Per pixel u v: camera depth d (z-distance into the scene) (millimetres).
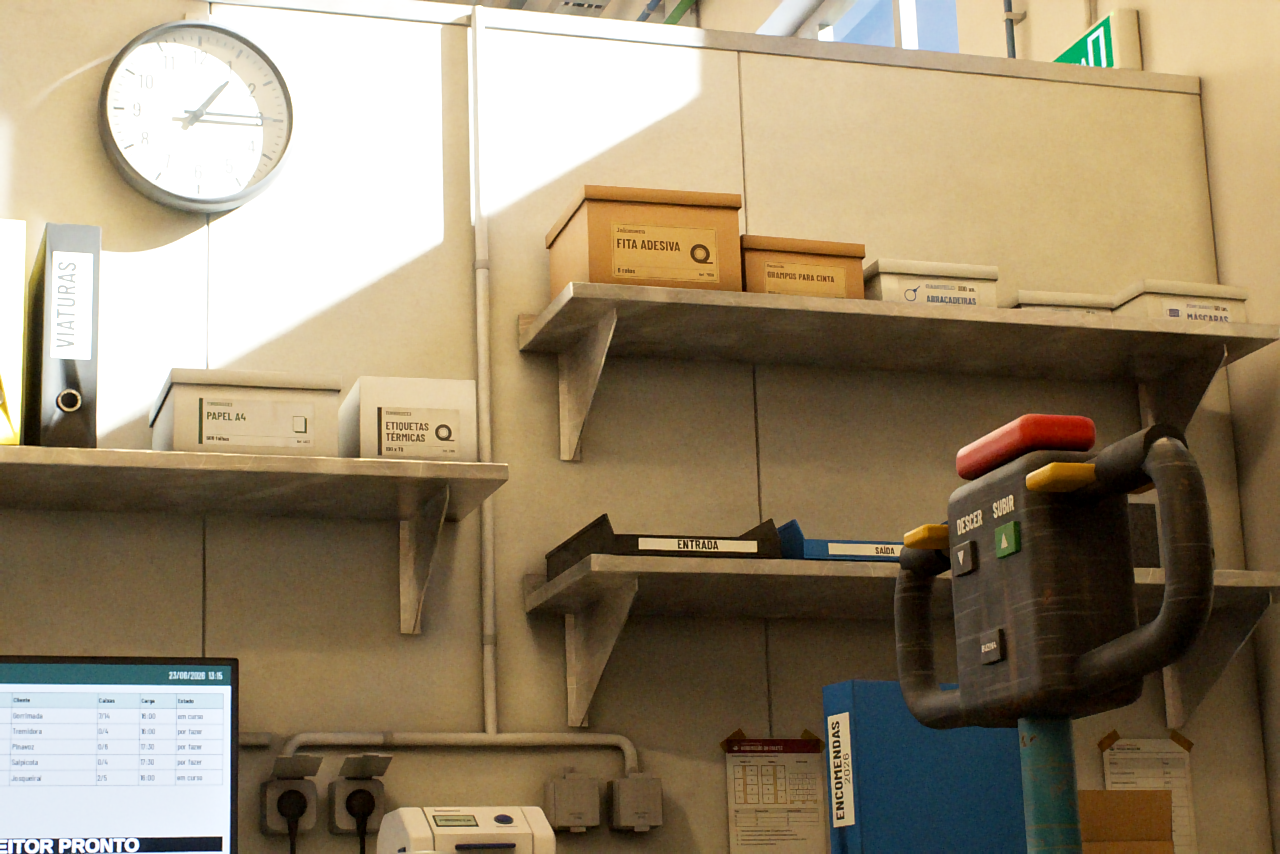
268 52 3734
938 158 4122
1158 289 3927
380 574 3641
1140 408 4117
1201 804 3976
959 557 1740
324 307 3717
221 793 3339
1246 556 4119
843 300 3655
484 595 3661
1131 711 3978
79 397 3257
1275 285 4068
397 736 3563
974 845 3271
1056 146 4202
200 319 3651
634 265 3585
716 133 4001
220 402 3322
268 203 3730
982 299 3811
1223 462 4150
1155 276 4199
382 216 3783
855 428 3948
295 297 3706
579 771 3662
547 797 3610
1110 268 4175
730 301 3595
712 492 3842
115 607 3507
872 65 4126
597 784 3602
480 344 3757
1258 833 3996
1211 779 3993
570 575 3459
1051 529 1642
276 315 3690
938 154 4124
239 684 3535
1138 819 3638
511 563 3709
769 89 4052
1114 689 1628
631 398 3838
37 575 3484
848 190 4052
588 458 3791
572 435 3761
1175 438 1549
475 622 3669
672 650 3756
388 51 3854
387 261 3767
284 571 3597
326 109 3797
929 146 4122
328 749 3552
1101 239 4184
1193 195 4265
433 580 3664
